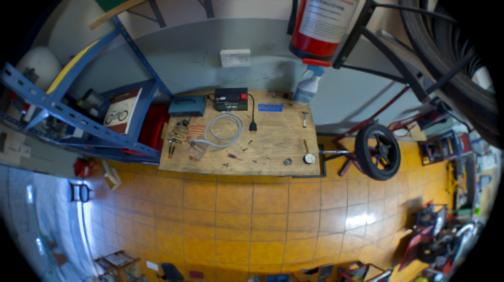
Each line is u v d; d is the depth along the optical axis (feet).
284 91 2.395
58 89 0.411
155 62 1.607
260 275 3.051
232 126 2.175
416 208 3.187
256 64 1.797
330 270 2.841
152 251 3.321
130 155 2.833
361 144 2.856
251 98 2.349
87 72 1.313
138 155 2.842
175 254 3.355
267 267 3.178
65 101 1.852
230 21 1.065
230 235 3.662
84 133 1.656
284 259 3.269
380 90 1.833
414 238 2.125
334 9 0.480
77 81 1.403
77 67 0.524
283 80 2.118
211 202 4.044
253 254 3.397
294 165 1.945
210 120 2.224
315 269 2.960
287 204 3.958
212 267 3.200
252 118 2.213
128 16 0.674
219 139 2.109
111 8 0.283
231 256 3.380
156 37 1.150
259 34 1.255
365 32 0.714
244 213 3.919
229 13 0.949
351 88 2.021
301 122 2.172
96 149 2.941
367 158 2.688
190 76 2.040
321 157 4.420
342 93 2.225
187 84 2.247
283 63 1.732
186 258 3.309
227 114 2.251
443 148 2.513
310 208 3.869
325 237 3.458
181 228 3.728
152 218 3.814
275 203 3.986
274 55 1.594
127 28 0.850
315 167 1.922
